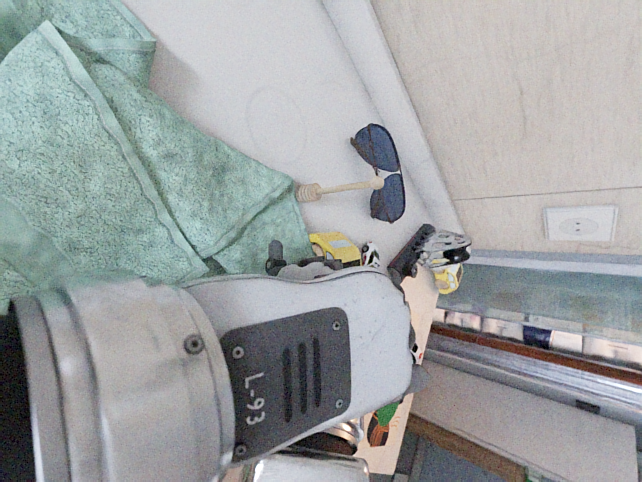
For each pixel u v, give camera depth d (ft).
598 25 0.926
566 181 1.428
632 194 1.343
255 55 0.922
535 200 1.600
